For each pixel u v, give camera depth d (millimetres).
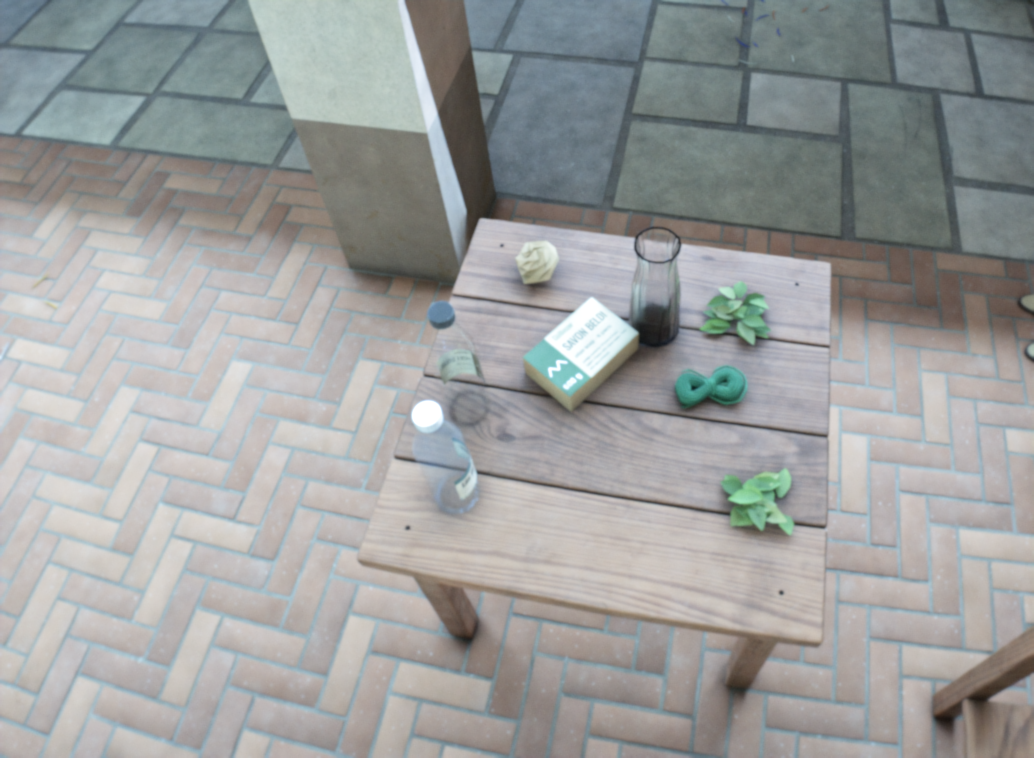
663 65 2554
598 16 2735
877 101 2433
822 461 1150
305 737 1327
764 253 2048
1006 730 1165
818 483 1128
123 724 1325
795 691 1378
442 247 1893
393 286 1992
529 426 1195
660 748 1322
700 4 2782
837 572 1521
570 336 1246
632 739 1331
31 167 2296
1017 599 1468
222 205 2180
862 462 1670
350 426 1739
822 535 1078
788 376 1245
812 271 1379
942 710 1296
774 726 1340
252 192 2212
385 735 1334
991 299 1942
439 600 1269
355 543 1567
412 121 1605
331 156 1726
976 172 2231
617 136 2341
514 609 1483
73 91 2533
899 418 1737
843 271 2006
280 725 1338
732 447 1168
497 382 1244
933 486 1630
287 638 1442
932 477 1643
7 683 1357
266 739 1321
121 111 2456
